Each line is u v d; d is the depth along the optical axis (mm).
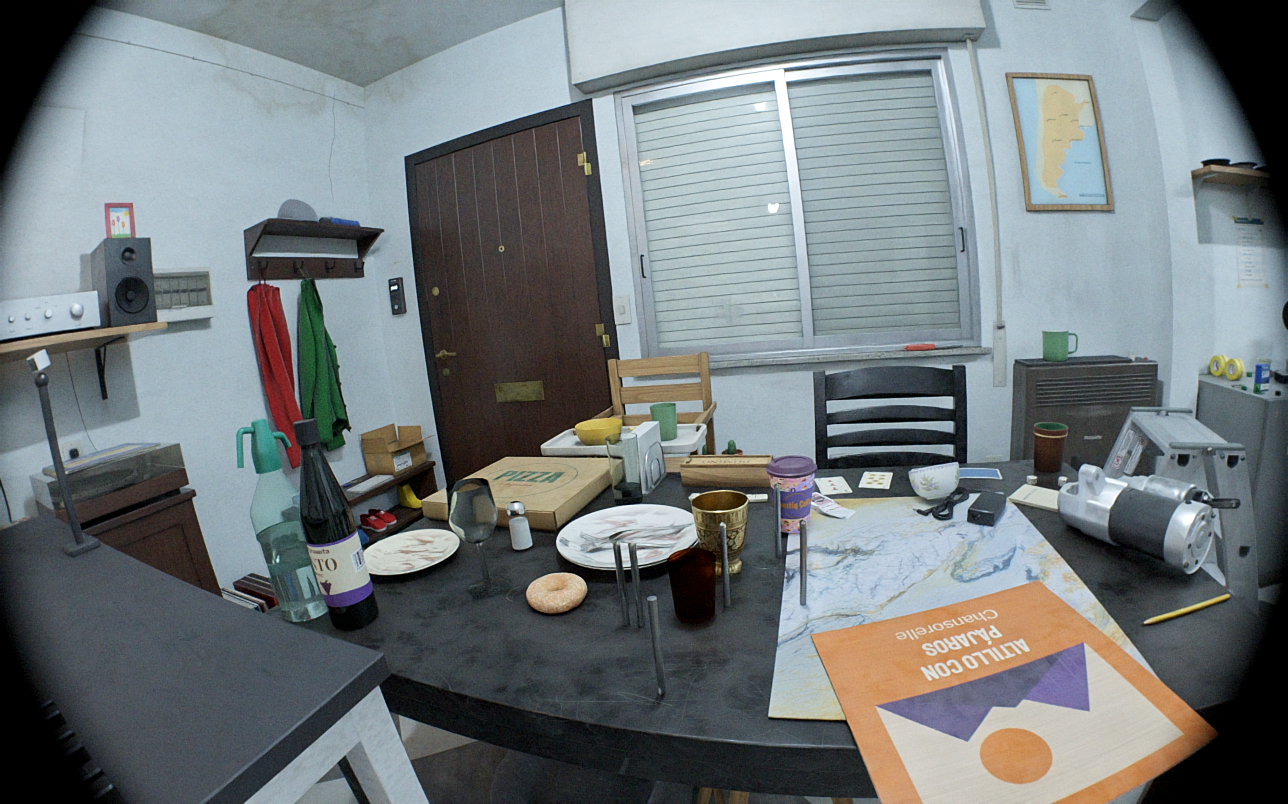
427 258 2451
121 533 1027
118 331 1064
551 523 947
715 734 431
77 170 1079
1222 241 1314
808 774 442
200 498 1598
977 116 1601
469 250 2368
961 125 1639
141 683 301
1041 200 1581
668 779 496
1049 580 545
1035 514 734
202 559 1270
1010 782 288
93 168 1137
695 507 757
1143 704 296
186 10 1259
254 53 1712
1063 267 1608
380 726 374
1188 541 430
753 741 415
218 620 419
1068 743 299
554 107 2105
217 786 218
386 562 854
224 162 1670
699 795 1003
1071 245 1580
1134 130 1378
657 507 960
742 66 1841
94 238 1183
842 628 547
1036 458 910
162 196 1424
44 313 841
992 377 1782
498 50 2125
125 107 1206
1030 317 1690
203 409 1638
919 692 419
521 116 2159
